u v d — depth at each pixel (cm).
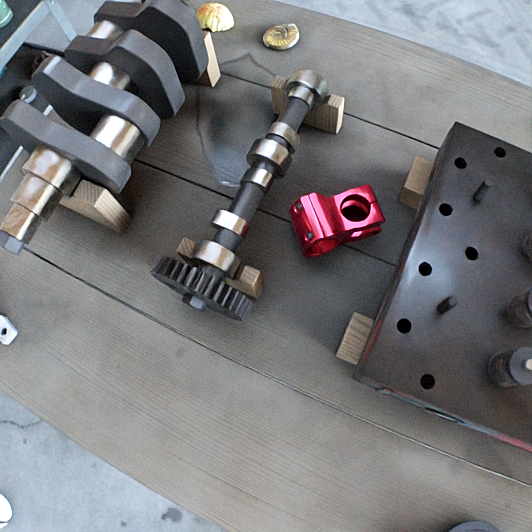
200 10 54.5
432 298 33.1
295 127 42.8
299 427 39.1
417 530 35.1
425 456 37.3
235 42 54.7
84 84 38.6
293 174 47.6
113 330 43.4
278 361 41.3
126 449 39.4
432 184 36.8
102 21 43.2
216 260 37.3
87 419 40.6
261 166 40.9
